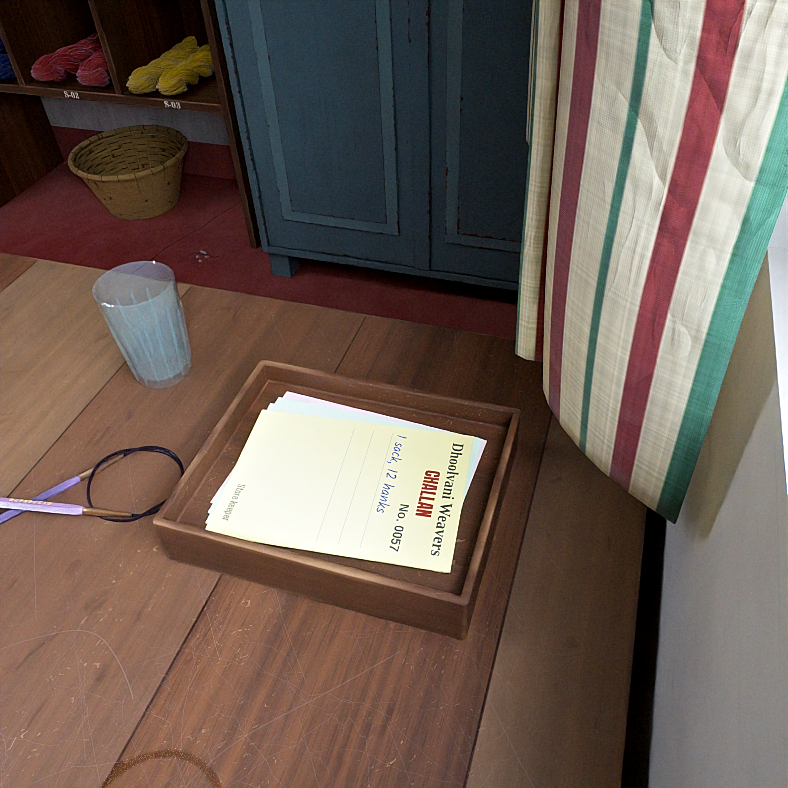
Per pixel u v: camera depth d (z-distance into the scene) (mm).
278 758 360
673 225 255
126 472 499
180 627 414
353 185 1705
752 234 238
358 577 388
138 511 475
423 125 1551
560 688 380
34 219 2270
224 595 428
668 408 300
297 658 398
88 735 371
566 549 442
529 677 385
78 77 1872
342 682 387
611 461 347
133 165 2361
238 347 592
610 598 417
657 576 466
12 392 563
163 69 1883
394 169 1644
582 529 452
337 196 1740
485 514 414
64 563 447
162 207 2237
